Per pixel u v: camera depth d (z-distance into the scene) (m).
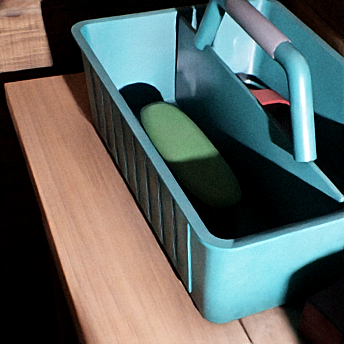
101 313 0.637
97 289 0.659
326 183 0.601
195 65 0.815
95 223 0.728
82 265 0.681
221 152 0.805
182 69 0.857
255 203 0.750
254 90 0.902
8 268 1.255
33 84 0.926
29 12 0.937
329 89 0.791
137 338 0.618
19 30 0.947
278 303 0.648
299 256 0.598
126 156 0.737
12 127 1.050
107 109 0.756
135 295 0.656
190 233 0.586
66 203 0.749
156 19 0.828
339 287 0.612
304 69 0.596
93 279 0.668
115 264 0.685
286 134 0.651
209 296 0.600
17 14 0.931
